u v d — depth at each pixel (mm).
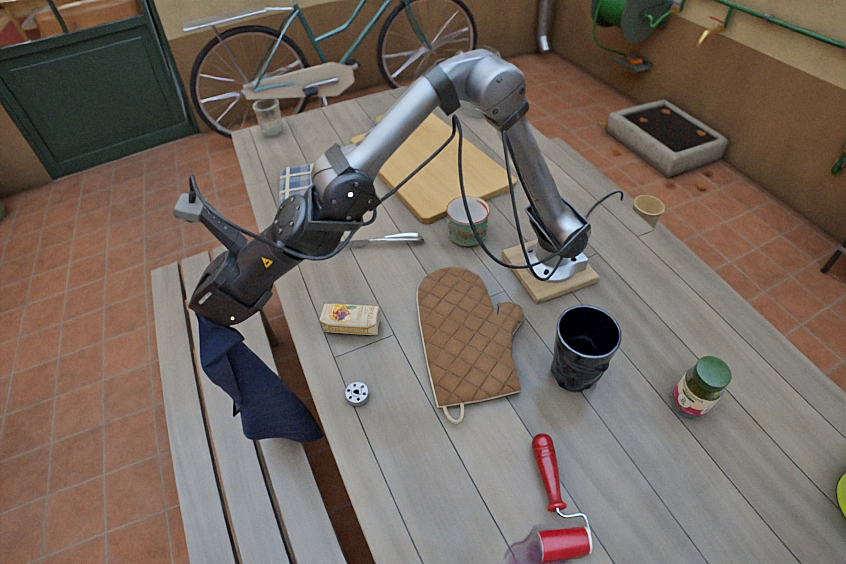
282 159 1239
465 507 633
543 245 865
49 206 2412
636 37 2501
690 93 2531
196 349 1188
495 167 1144
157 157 2689
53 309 1880
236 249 644
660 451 672
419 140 1236
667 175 2362
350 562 1220
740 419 696
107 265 2060
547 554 552
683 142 2385
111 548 1228
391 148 556
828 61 1807
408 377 781
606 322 712
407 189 1093
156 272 1386
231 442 1011
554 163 1186
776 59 2004
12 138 2328
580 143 2607
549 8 3176
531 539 598
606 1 2485
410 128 549
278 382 876
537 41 3459
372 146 550
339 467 679
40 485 1353
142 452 1440
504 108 567
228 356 782
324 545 861
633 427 702
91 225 2272
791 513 592
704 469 647
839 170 1900
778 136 2130
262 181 1174
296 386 1615
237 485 943
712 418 702
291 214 566
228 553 846
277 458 986
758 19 2012
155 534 1261
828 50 1793
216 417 1054
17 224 2313
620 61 2752
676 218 2155
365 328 818
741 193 2280
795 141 2058
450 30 3110
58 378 1636
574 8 3128
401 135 550
